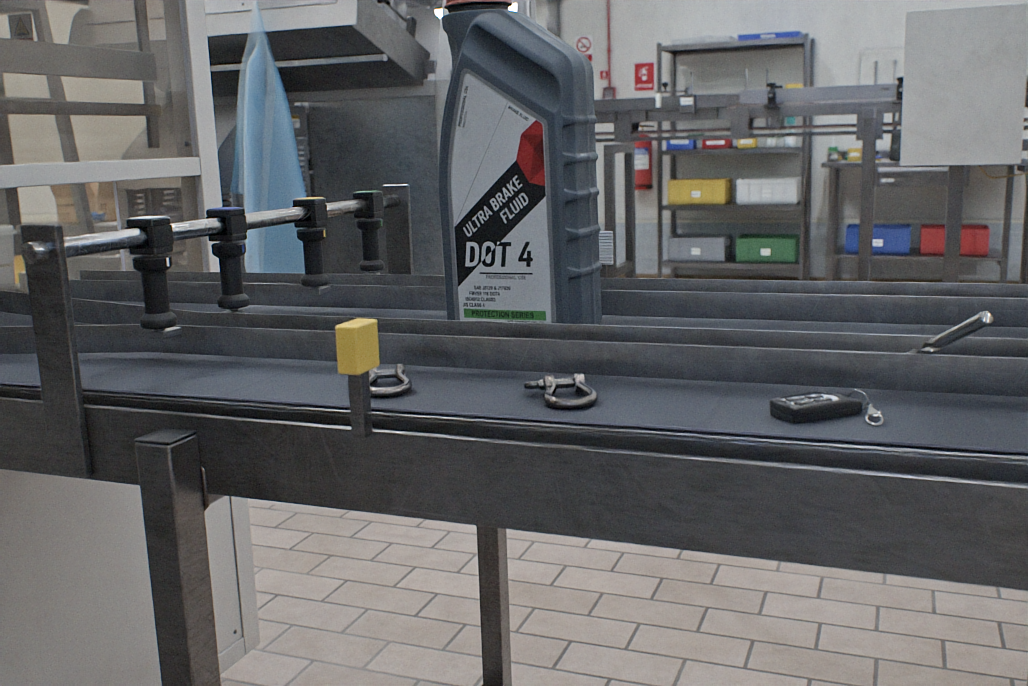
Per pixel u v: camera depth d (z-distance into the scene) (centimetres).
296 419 79.9
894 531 62.5
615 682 204.3
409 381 81.8
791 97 480.8
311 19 331.3
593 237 99.6
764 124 702.1
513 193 96.4
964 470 62.4
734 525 66.2
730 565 257.9
